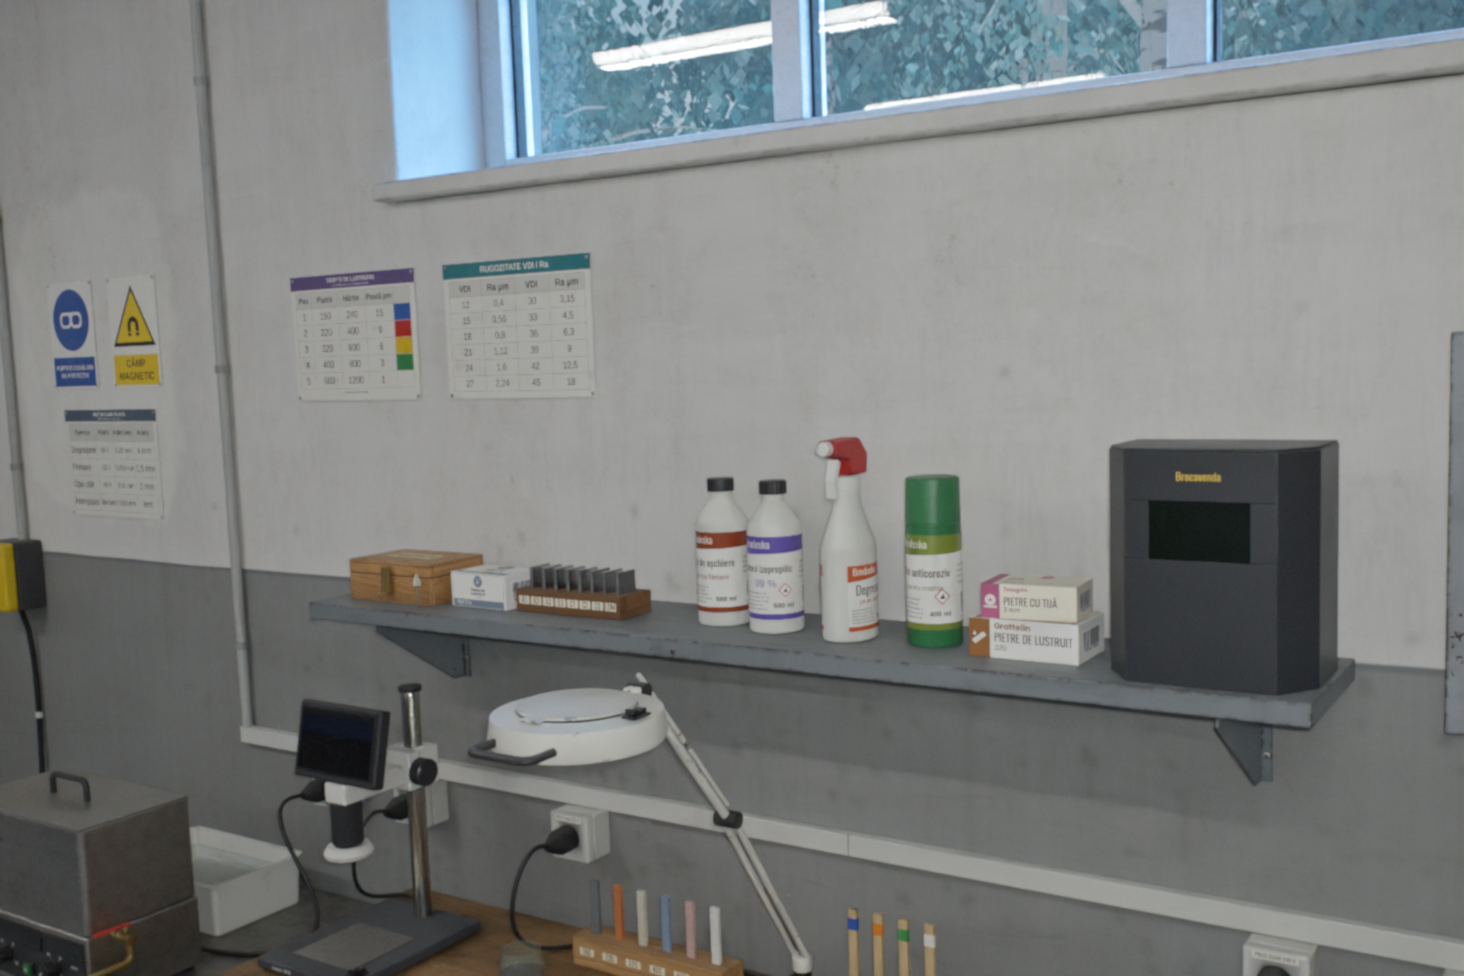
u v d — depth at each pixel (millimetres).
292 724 2544
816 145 1810
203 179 2486
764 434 1933
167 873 2154
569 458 2126
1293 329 1546
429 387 2269
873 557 1729
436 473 2281
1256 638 1402
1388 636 1527
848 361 1850
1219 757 1640
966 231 1741
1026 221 1698
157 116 2570
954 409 1775
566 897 2224
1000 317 1729
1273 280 1552
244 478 2544
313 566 2467
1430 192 1459
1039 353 1707
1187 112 1583
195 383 2592
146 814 2122
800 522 1801
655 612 1965
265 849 2505
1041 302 1699
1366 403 1514
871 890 1916
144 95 2584
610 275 2047
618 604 1910
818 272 1860
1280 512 1380
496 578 2022
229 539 2553
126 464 2729
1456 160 1443
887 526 1844
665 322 2003
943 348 1775
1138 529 1455
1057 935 1775
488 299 2177
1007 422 1739
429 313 2252
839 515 1715
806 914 1979
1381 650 1532
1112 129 1631
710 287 1955
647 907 2135
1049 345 1699
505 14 2384
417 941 2110
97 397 2761
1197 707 1425
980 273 1737
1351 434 1525
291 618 2514
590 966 2042
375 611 2070
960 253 1749
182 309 2589
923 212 1770
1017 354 1722
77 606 2874
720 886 2056
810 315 1874
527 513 2183
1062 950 1773
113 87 2631
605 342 2065
